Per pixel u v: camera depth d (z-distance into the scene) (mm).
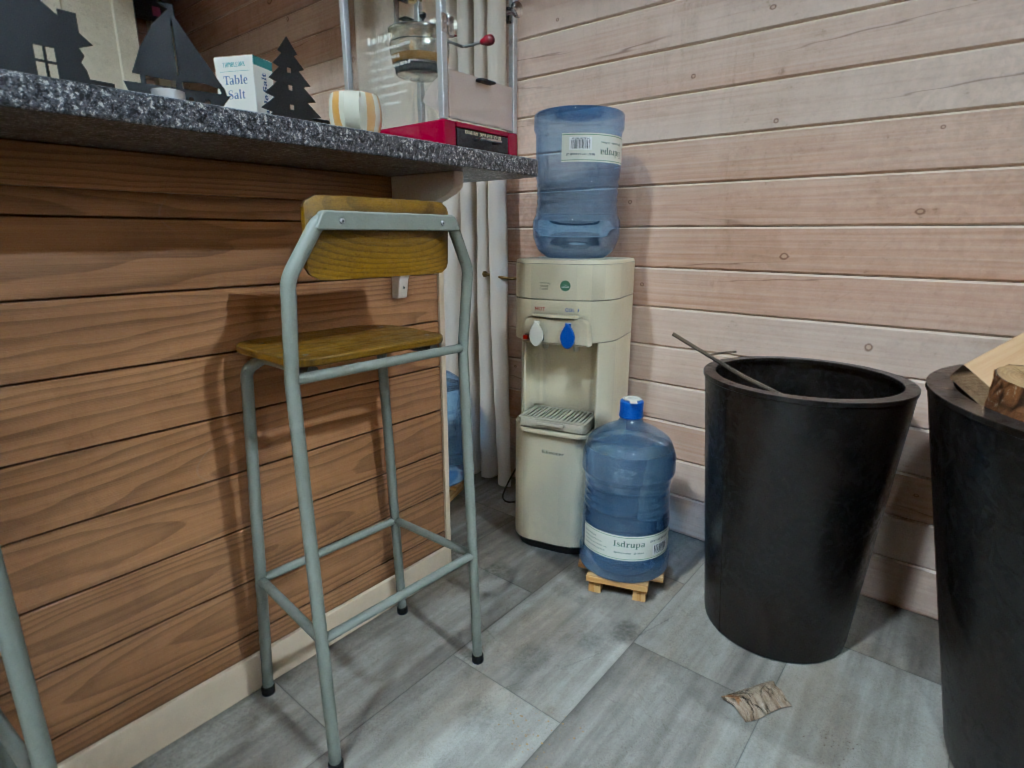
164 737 1084
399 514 1478
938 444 949
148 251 943
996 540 830
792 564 1225
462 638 1385
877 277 1395
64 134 744
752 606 1302
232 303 1062
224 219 1039
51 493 893
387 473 1356
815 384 1481
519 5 1173
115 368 934
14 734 788
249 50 2899
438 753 1078
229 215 1033
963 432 860
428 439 1516
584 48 1756
